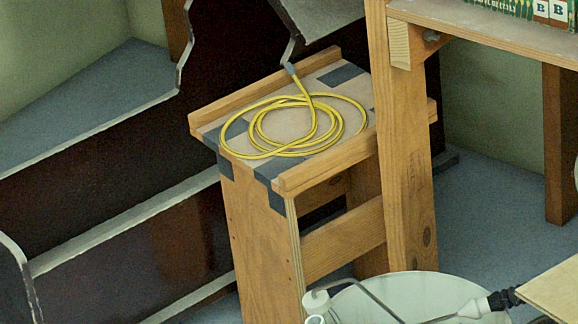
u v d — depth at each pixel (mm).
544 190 3219
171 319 2803
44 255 2968
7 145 3522
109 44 3825
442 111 3106
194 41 3020
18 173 2868
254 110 2709
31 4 3583
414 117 2555
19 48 3590
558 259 3031
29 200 2906
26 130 3568
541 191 3217
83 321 2706
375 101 2513
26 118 3610
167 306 2821
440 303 2485
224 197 2742
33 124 3586
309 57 2798
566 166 3053
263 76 3168
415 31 2412
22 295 2620
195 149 3123
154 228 2732
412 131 2562
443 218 3169
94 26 3767
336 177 2871
